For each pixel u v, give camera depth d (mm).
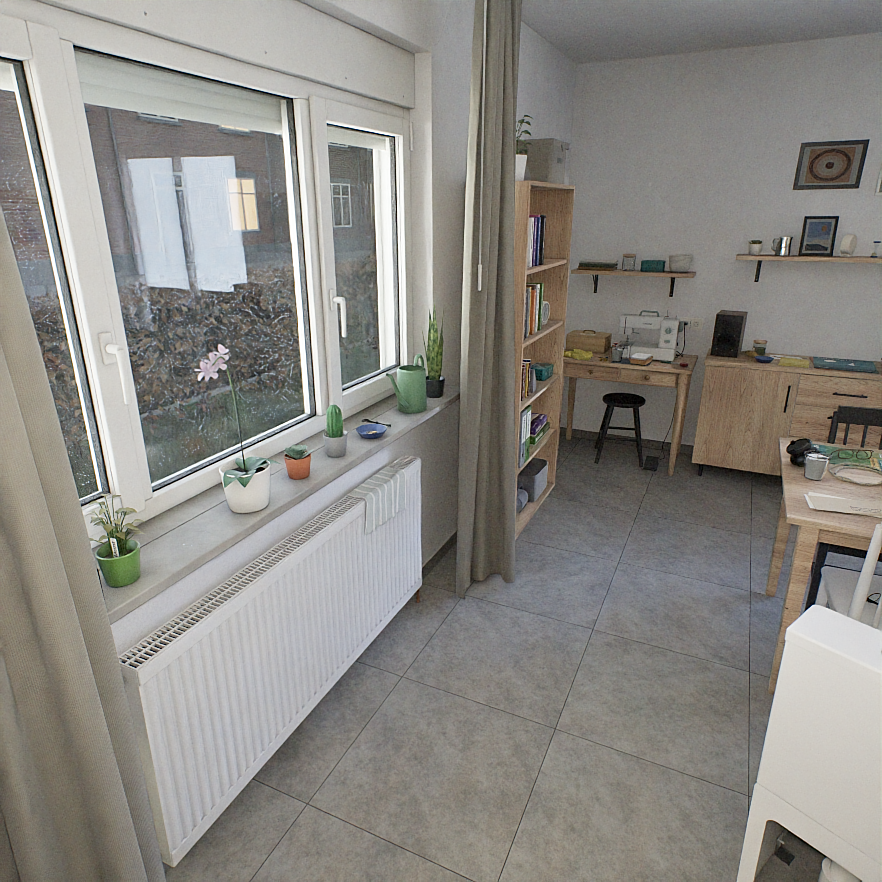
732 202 4062
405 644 2634
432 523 3108
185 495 1746
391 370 2708
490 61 2266
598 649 2605
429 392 2683
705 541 3445
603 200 4382
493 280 2559
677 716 2268
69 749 1077
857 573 2315
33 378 918
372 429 2282
